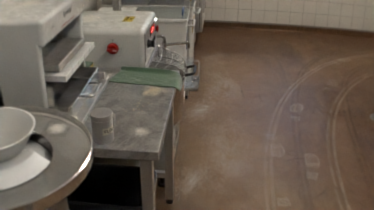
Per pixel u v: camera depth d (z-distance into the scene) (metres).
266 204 2.266
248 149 2.752
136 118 1.575
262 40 4.712
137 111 1.624
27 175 0.993
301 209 2.225
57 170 1.035
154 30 2.304
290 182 2.441
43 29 1.296
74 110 1.495
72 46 1.595
